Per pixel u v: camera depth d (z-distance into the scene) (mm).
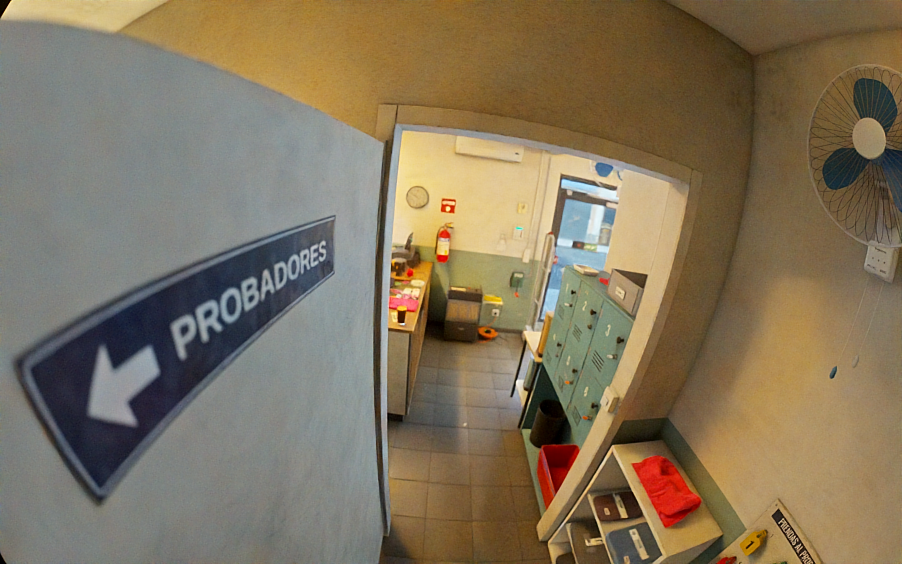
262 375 311
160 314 154
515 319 4266
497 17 656
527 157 3548
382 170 776
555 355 1899
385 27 661
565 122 762
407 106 737
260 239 286
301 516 389
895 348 200
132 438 113
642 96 724
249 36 628
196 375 194
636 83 711
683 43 644
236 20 597
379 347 976
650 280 1014
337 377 604
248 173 245
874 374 258
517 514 1682
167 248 158
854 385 320
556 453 1946
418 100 741
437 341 3857
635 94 723
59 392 60
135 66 82
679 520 695
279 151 291
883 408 199
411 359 2287
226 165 209
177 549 120
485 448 2262
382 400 1084
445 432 2389
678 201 865
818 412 425
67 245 71
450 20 659
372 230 782
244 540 221
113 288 110
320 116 369
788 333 604
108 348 104
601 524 1023
